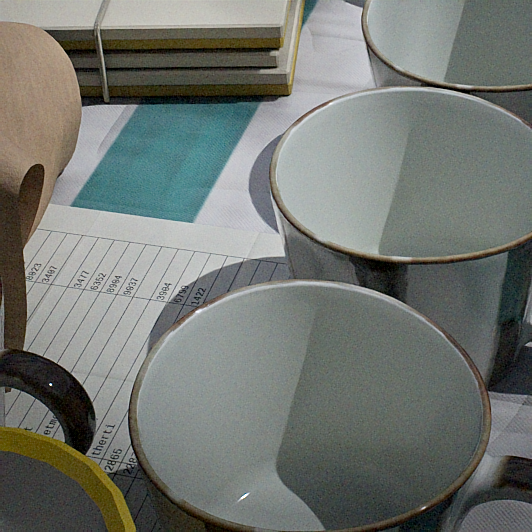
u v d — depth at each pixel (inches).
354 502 16.31
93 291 19.93
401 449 16.17
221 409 16.03
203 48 23.53
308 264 17.00
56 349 18.98
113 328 19.28
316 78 24.21
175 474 15.33
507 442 17.31
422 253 19.81
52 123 21.49
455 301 16.63
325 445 16.62
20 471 12.75
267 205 21.40
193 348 15.59
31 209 18.27
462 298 16.62
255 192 21.67
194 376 15.66
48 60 22.01
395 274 16.30
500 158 18.82
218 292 19.81
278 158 17.89
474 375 14.73
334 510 16.23
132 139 22.96
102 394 18.26
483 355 17.49
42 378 15.26
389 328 15.75
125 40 23.49
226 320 15.81
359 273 16.45
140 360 18.75
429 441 15.73
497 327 17.25
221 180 21.96
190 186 21.87
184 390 15.54
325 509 16.24
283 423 16.48
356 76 24.21
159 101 23.84
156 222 21.15
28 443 12.63
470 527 16.26
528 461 13.98
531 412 17.70
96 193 21.82
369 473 16.54
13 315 17.93
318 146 18.80
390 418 16.15
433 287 16.43
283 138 18.18
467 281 16.45
